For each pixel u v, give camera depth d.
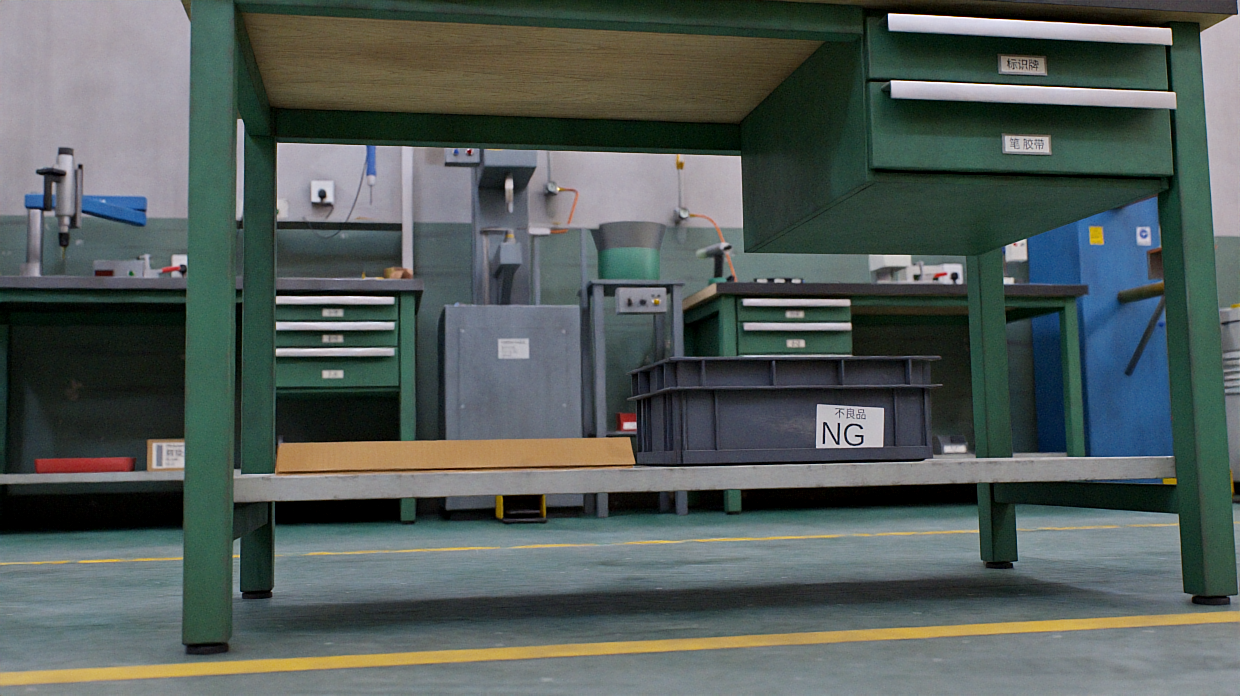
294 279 4.153
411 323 4.249
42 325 4.610
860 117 1.630
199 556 1.389
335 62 1.810
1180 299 1.680
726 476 1.571
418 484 1.495
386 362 4.220
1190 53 1.705
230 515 1.417
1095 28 1.641
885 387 1.713
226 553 1.395
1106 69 1.677
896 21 1.585
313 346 4.180
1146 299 5.086
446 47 1.754
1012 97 1.607
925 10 1.646
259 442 1.971
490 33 1.701
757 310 4.497
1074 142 1.656
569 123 2.128
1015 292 4.664
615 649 1.357
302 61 1.803
